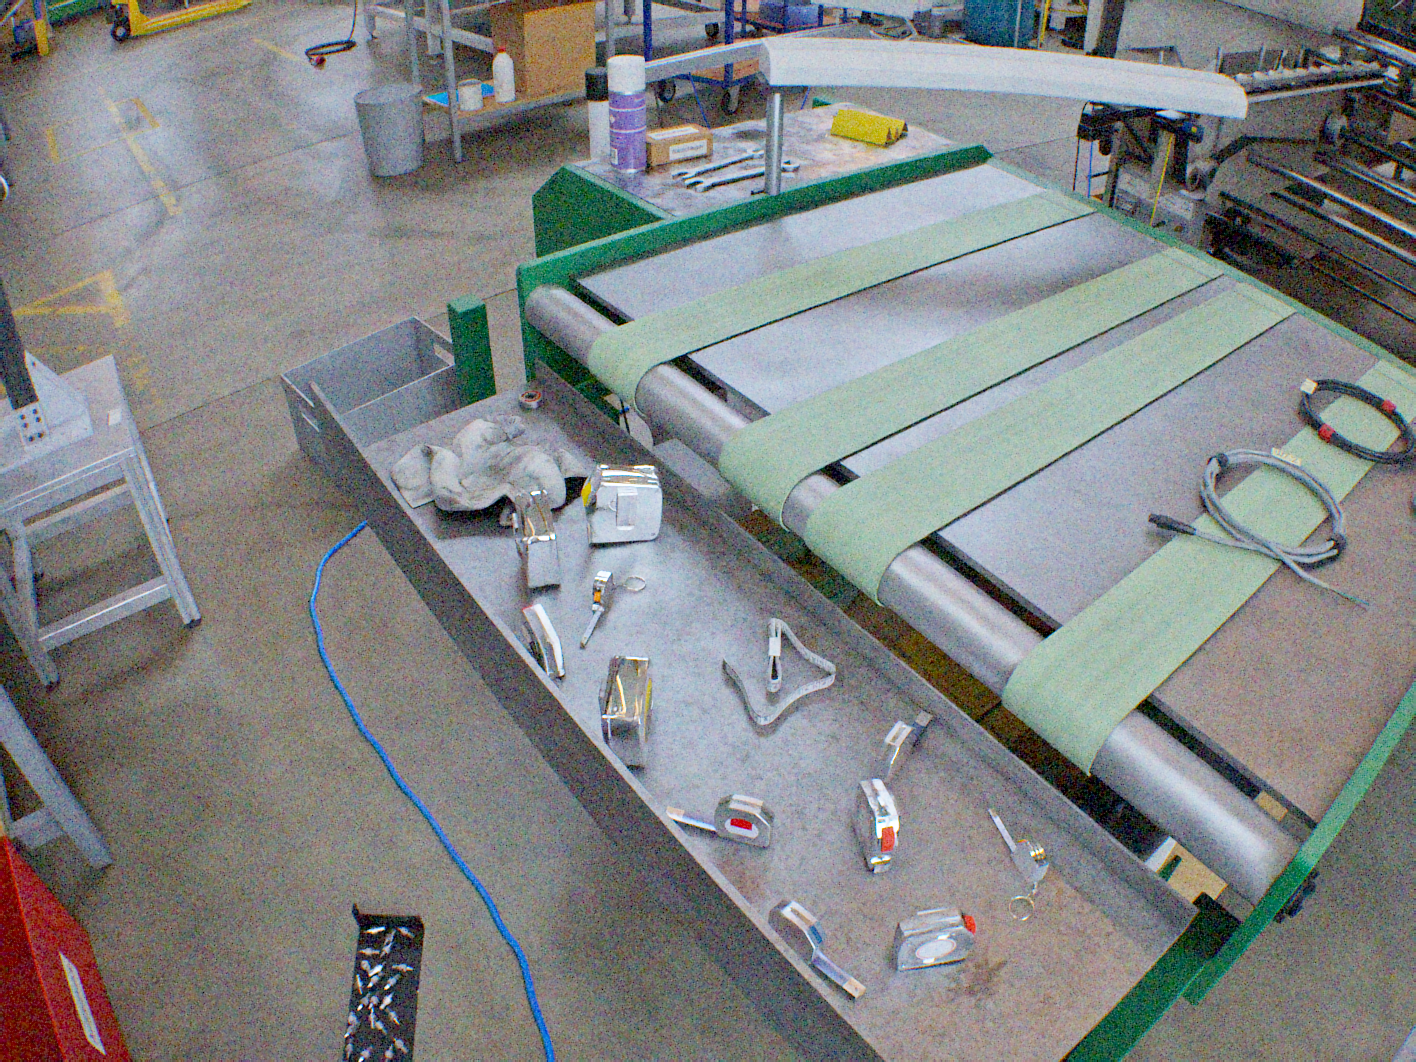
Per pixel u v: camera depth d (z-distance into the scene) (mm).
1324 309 3285
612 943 1513
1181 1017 1370
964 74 1492
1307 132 2787
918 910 850
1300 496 1096
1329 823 711
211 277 3342
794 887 871
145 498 1789
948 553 1133
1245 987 1396
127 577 2130
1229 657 905
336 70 5627
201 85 5715
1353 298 3389
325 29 6740
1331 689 867
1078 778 1480
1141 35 1946
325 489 2384
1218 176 2507
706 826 915
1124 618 942
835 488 1102
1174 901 812
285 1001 1391
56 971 1154
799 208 1694
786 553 1841
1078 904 846
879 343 1340
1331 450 1173
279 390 2734
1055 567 1005
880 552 1028
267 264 3398
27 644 1764
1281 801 780
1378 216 2292
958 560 1124
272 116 4922
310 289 3221
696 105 4718
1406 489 1119
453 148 4072
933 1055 741
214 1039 1322
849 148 1875
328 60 5873
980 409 1223
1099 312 1427
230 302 3177
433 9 5341
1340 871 1547
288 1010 1380
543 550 1116
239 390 2742
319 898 1545
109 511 2152
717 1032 1397
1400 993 1336
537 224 1960
